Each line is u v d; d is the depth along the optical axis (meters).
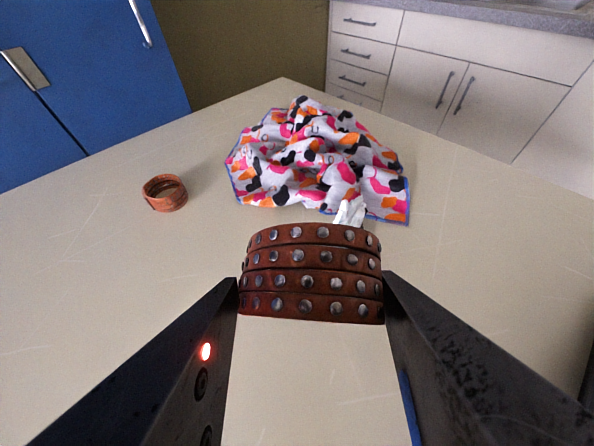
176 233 0.355
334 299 0.071
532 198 0.369
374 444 0.200
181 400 0.056
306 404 0.220
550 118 0.909
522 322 0.256
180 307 0.284
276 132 0.473
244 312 0.084
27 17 0.413
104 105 0.561
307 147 0.377
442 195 0.381
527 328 0.252
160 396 0.052
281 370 0.238
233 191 0.408
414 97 1.251
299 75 1.460
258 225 0.358
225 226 0.360
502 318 0.259
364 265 0.081
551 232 0.327
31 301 0.296
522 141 1.014
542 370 0.227
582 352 0.235
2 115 0.458
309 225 0.081
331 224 0.081
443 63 1.071
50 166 0.555
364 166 0.365
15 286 0.310
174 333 0.071
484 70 0.978
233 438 0.207
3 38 0.408
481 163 0.427
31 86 0.459
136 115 0.618
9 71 0.434
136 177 0.444
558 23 0.743
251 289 0.085
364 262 0.081
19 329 0.274
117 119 0.594
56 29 0.444
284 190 0.355
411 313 0.073
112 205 0.399
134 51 0.542
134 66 0.558
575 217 0.342
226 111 0.594
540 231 0.329
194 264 0.320
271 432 0.208
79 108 0.533
